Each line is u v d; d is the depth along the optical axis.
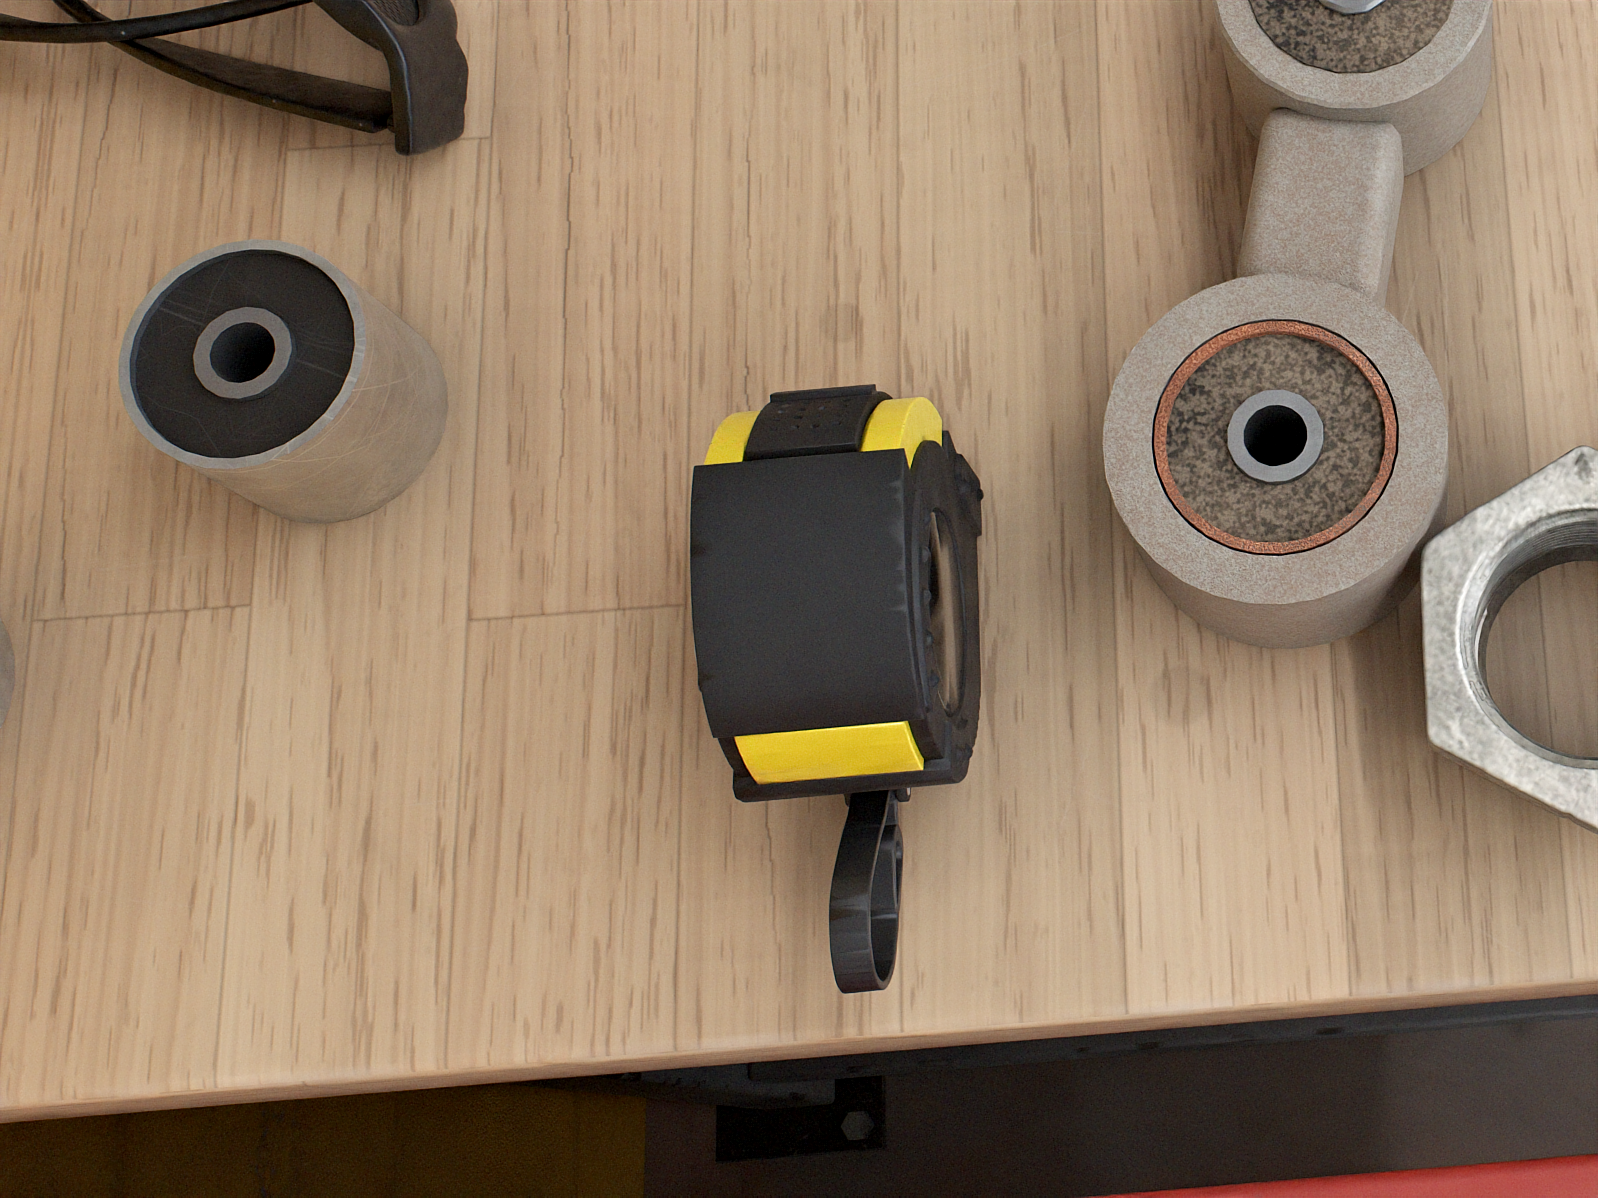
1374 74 0.487
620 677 0.487
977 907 0.475
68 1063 0.463
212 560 0.493
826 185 0.520
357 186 0.518
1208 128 0.526
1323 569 0.456
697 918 0.474
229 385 0.462
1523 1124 1.327
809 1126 1.314
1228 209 0.520
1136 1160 1.317
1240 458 0.462
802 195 0.519
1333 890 0.478
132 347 0.464
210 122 0.521
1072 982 0.472
